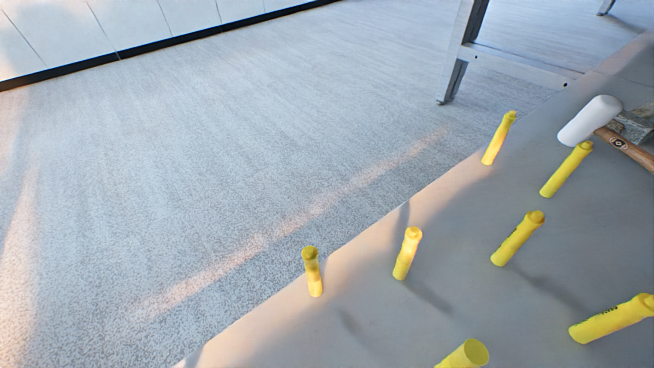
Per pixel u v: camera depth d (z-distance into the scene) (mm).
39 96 1585
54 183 1051
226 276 746
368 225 834
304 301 407
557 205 500
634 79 790
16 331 677
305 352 361
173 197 963
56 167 1119
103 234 869
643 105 647
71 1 1579
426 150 1059
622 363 333
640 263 417
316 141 1138
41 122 1378
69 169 1105
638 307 276
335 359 354
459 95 1324
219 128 1247
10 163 1156
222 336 380
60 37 1634
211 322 665
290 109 1325
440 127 1155
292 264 759
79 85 1658
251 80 1569
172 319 675
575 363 336
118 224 893
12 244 862
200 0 1941
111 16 1714
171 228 869
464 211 503
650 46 933
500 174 562
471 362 241
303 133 1183
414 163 1012
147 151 1158
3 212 961
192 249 811
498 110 1217
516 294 396
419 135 1126
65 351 639
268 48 1900
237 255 788
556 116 688
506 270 422
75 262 804
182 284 737
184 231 858
